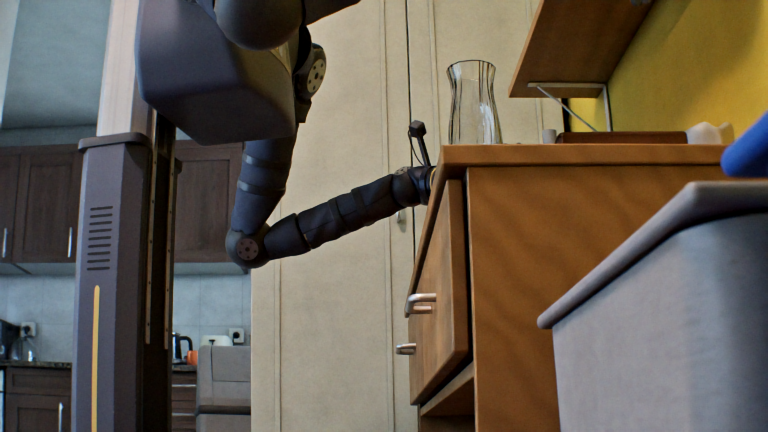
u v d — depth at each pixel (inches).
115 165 49.05
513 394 31.80
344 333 78.77
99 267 47.61
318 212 63.04
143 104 50.90
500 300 32.74
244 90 47.72
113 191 48.64
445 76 85.44
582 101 79.92
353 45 86.24
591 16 59.91
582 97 74.18
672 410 15.57
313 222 62.84
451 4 87.58
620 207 33.73
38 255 188.29
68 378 171.75
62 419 169.13
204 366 116.23
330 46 86.20
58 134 209.84
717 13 46.43
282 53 51.99
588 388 22.00
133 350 46.72
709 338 14.30
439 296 38.84
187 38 47.20
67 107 198.72
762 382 13.52
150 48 47.70
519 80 70.77
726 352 13.99
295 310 79.28
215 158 194.59
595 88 72.28
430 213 40.77
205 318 198.21
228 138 54.79
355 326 78.95
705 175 34.12
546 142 62.66
